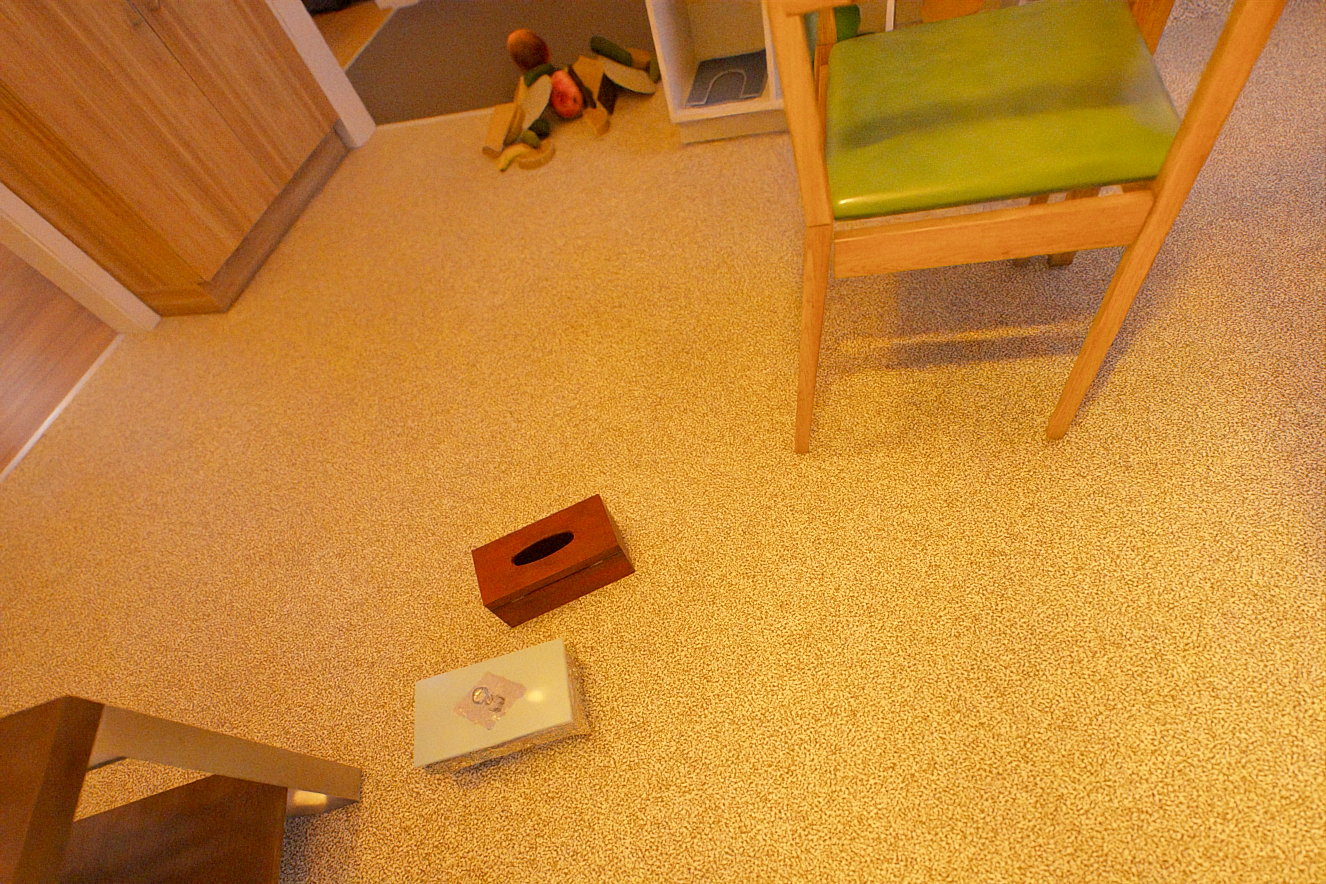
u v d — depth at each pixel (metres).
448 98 2.233
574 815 0.917
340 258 1.841
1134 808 0.780
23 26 1.315
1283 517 0.916
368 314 1.667
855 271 0.803
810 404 1.026
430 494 1.295
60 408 1.752
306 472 1.409
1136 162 0.688
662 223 1.593
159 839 0.849
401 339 1.581
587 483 1.222
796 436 1.105
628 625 1.051
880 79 0.846
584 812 0.916
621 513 1.169
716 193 1.609
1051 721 0.847
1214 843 0.746
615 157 1.799
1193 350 1.086
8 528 1.535
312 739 1.070
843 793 0.857
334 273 1.806
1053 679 0.873
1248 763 0.778
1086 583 0.928
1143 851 0.757
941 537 1.012
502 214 1.774
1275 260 1.143
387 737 1.042
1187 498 0.959
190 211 1.656
